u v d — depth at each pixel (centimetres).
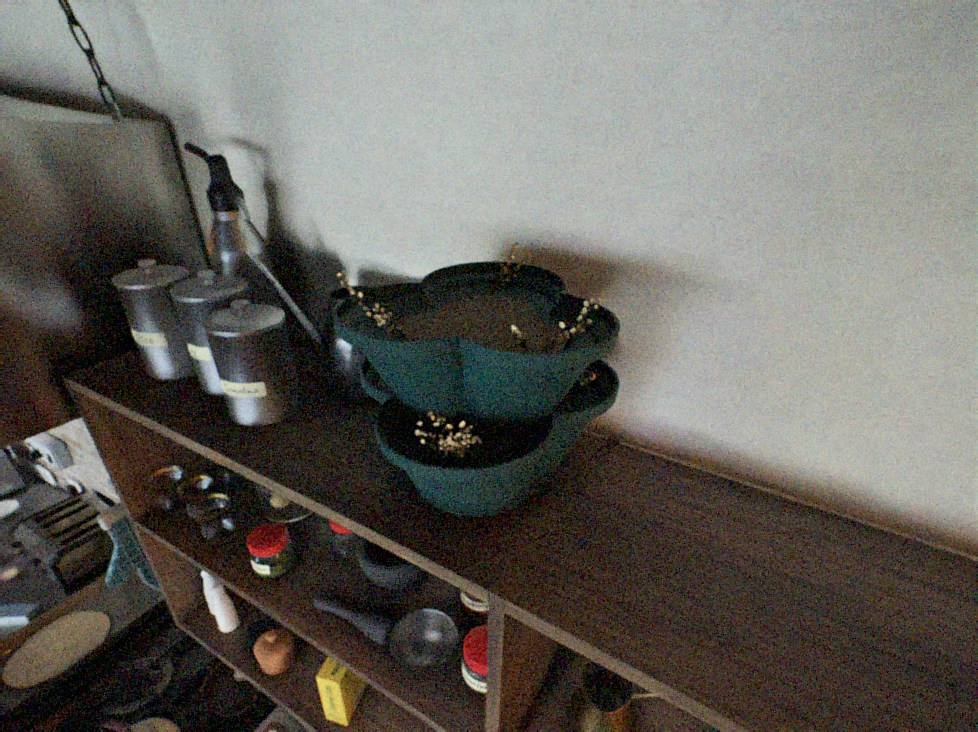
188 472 113.9
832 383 58.5
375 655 82.1
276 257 99.0
